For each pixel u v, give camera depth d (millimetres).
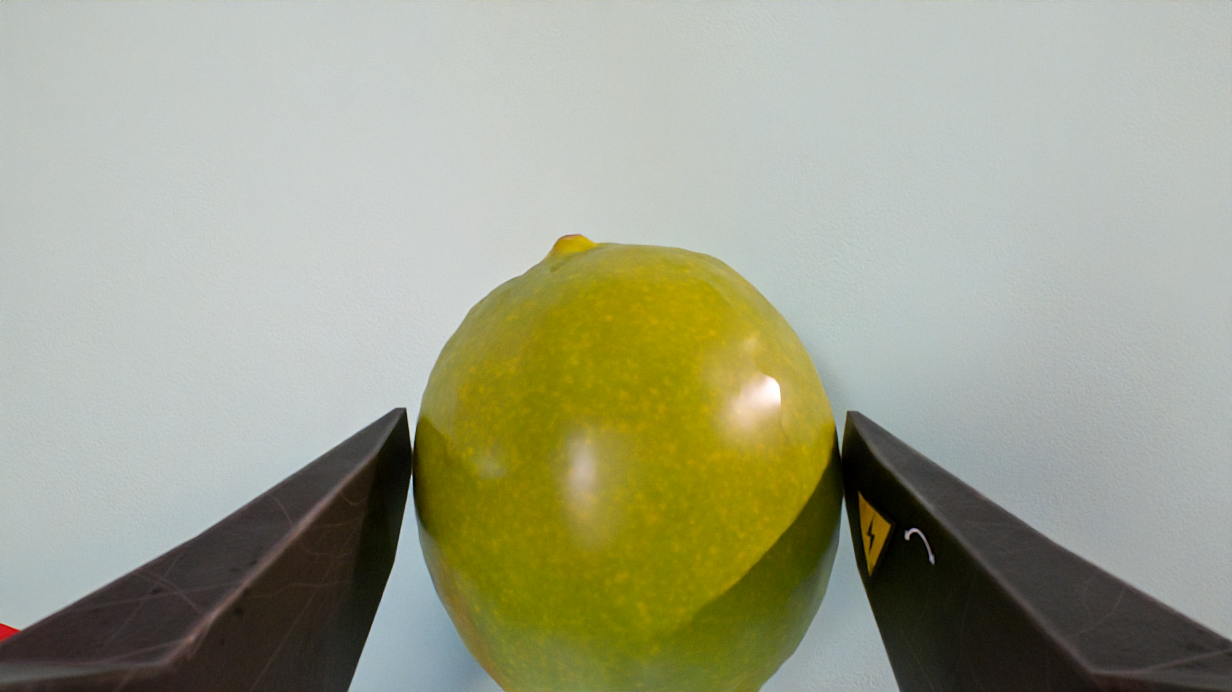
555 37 163
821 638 154
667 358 105
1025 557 87
